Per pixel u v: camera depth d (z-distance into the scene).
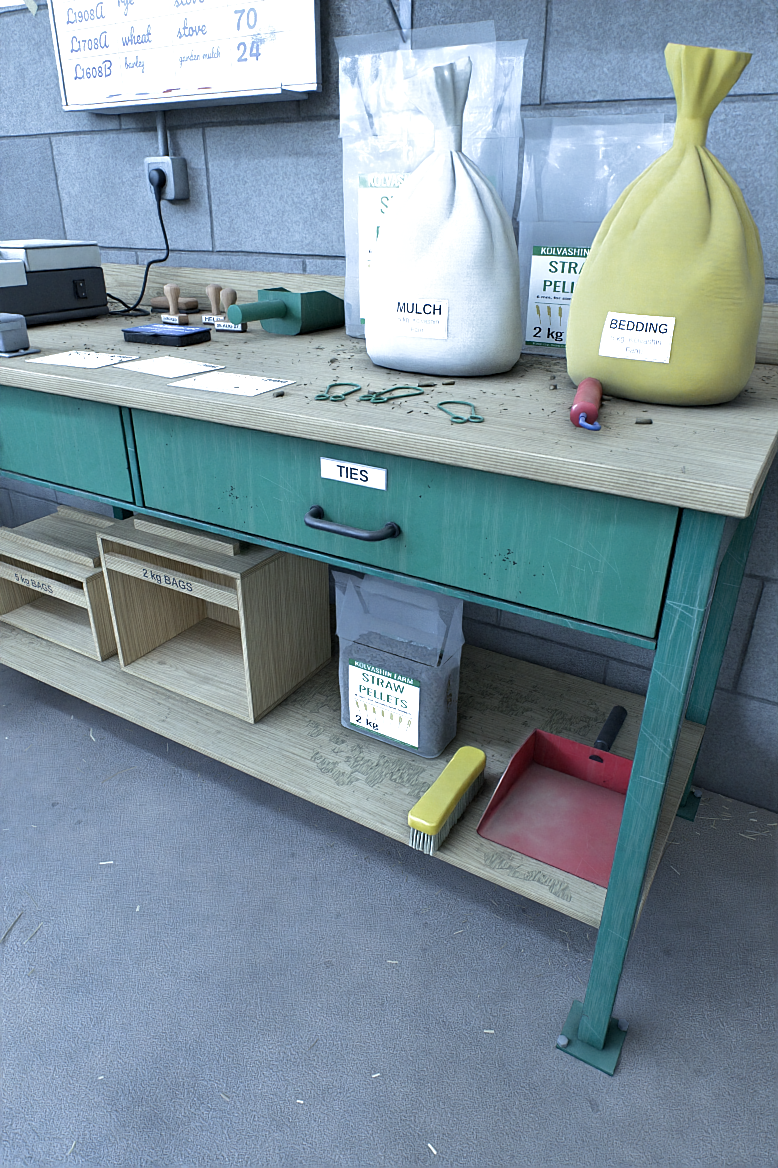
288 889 1.347
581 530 0.779
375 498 0.897
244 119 1.519
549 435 0.795
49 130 1.788
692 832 1.478
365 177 1.219
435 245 0.988
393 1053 1.085
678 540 0.733
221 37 1.423
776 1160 0.960
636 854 0.907
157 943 1.245
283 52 1.374
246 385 0.995
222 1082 1.046
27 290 1.430
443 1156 0.965
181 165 1.619
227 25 1.407
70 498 2.318
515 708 1.474
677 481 0.680
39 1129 0.986
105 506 2.244
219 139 1.566
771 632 1.387
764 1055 1.083
